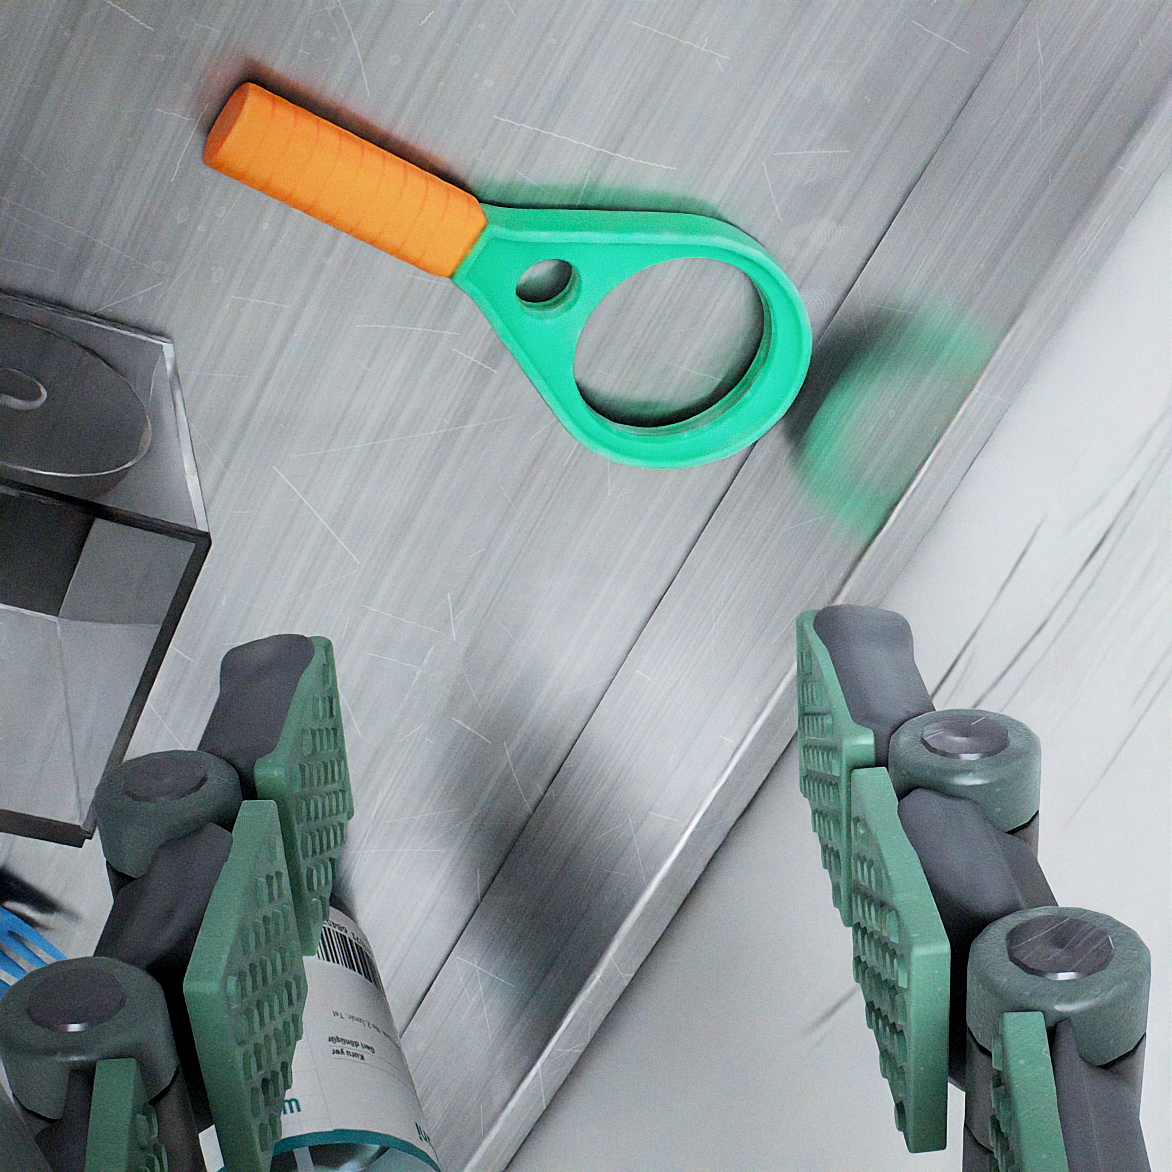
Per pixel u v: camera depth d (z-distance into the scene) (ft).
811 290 1.511
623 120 1.366
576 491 1.528
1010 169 1.402
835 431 1.486
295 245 1.316
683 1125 1.489
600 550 1.569
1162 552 1.255
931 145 1.480
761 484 1.545
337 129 1.251
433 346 1.405
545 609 1.580
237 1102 0.538
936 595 1.421
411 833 1.656
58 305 1.263
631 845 1.557
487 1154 1.632
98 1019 0.496
